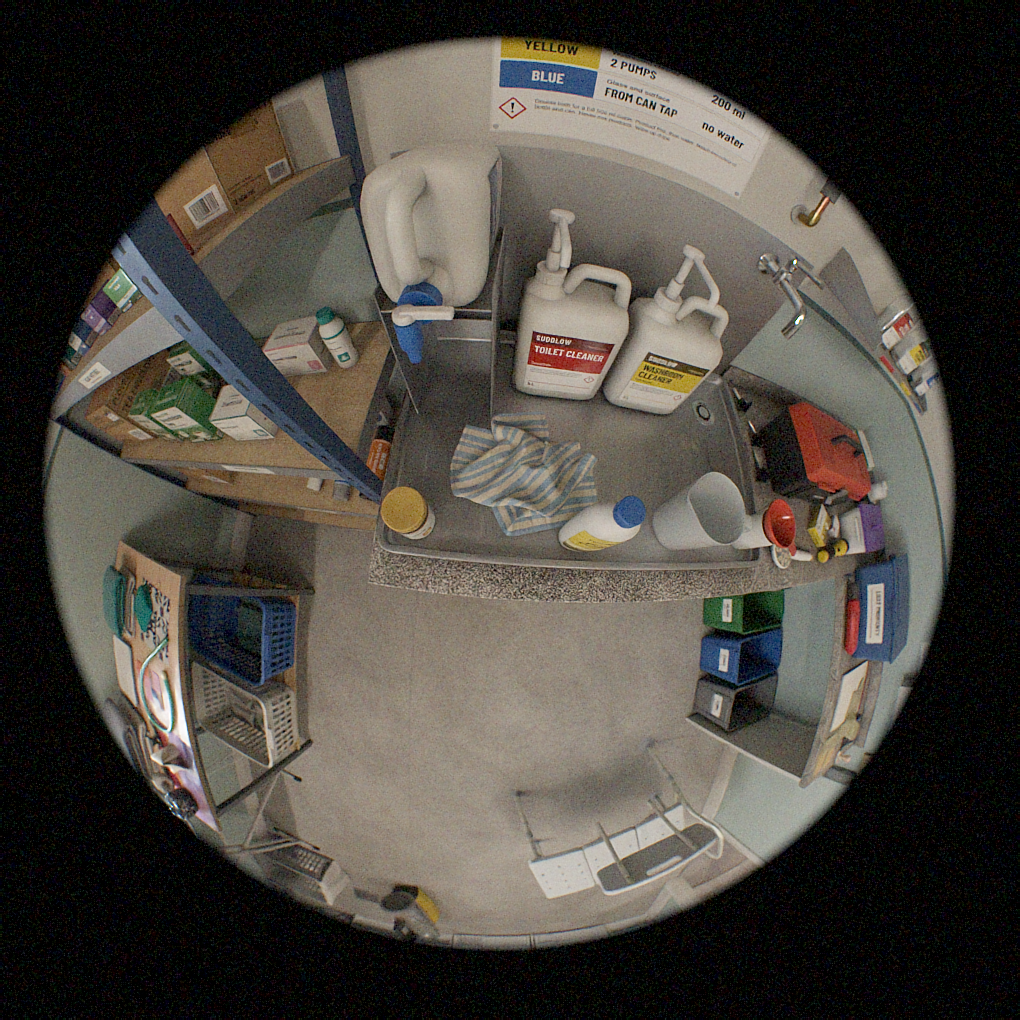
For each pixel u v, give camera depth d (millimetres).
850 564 492
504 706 1158
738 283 367
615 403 573
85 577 278
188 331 128
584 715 1145
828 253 185
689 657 1227
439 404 570
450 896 633
